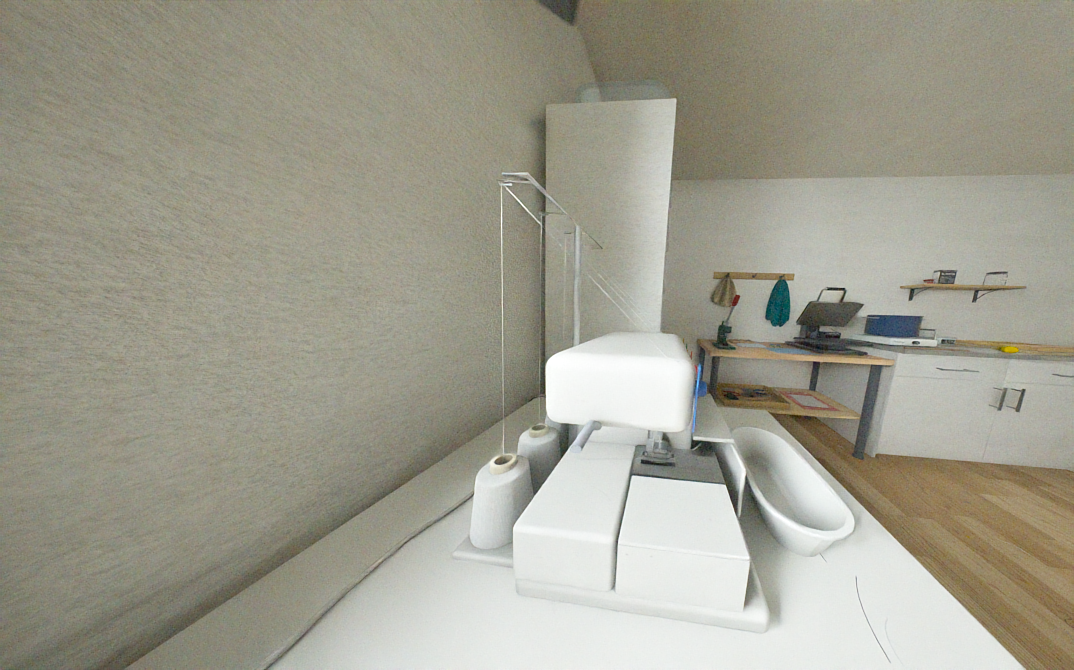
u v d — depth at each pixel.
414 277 0.337
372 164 0.281
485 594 0.199
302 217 0.231
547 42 0.614
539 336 0.685
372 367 0.296
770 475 0.354
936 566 0.732
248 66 0.197
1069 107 1.014
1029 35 0.767
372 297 0.291
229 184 0.192
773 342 1.738
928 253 1.593
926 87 0.950
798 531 0.223
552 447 0.295
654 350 0.247
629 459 0.275
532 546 0.186
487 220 0.461
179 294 0.176
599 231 0.607
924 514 0.927
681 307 1.802
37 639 0.142
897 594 0.210
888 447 1.261
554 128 0.585
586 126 0.577
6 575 0.134
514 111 0.512
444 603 0.192
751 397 1.517
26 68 0.130
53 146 0.137
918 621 0.192
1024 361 1.133
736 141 1.285
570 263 0.625
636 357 0.212
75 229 0.144
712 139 1.277
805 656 0.170
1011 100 0.992
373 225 0.287
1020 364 1.147
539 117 0.604
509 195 0.517
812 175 1.571
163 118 0.166
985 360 1.160
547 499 0.214
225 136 0.189
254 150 0.202
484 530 0.216
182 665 0.155
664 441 0.291
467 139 0.404
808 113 1.092
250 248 0.204
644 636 0.177
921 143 1.252
